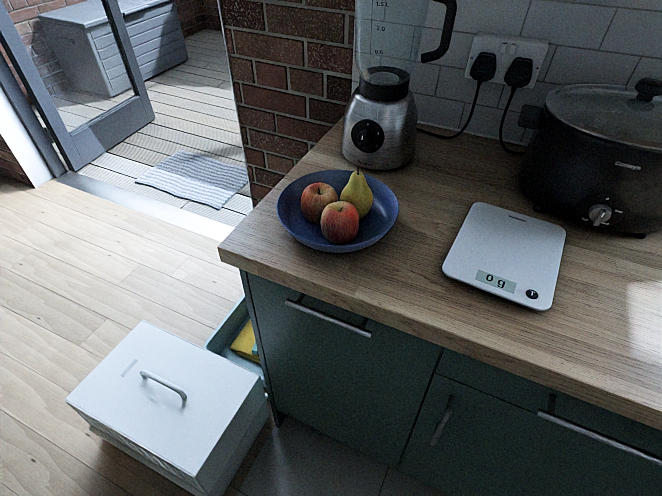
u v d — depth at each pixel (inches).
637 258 27.37
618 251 27.85
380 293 25.14
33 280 72.83
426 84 38.45
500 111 37.10
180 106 123.38
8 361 61.21
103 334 64.65
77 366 60.61
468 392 28.93
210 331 65.08
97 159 101.76
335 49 40.58
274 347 38.35
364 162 34.15
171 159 101.15
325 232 27.19
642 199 26.30
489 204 30.45
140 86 108.56
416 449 39.17
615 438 25.11
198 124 115.13
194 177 95.76
